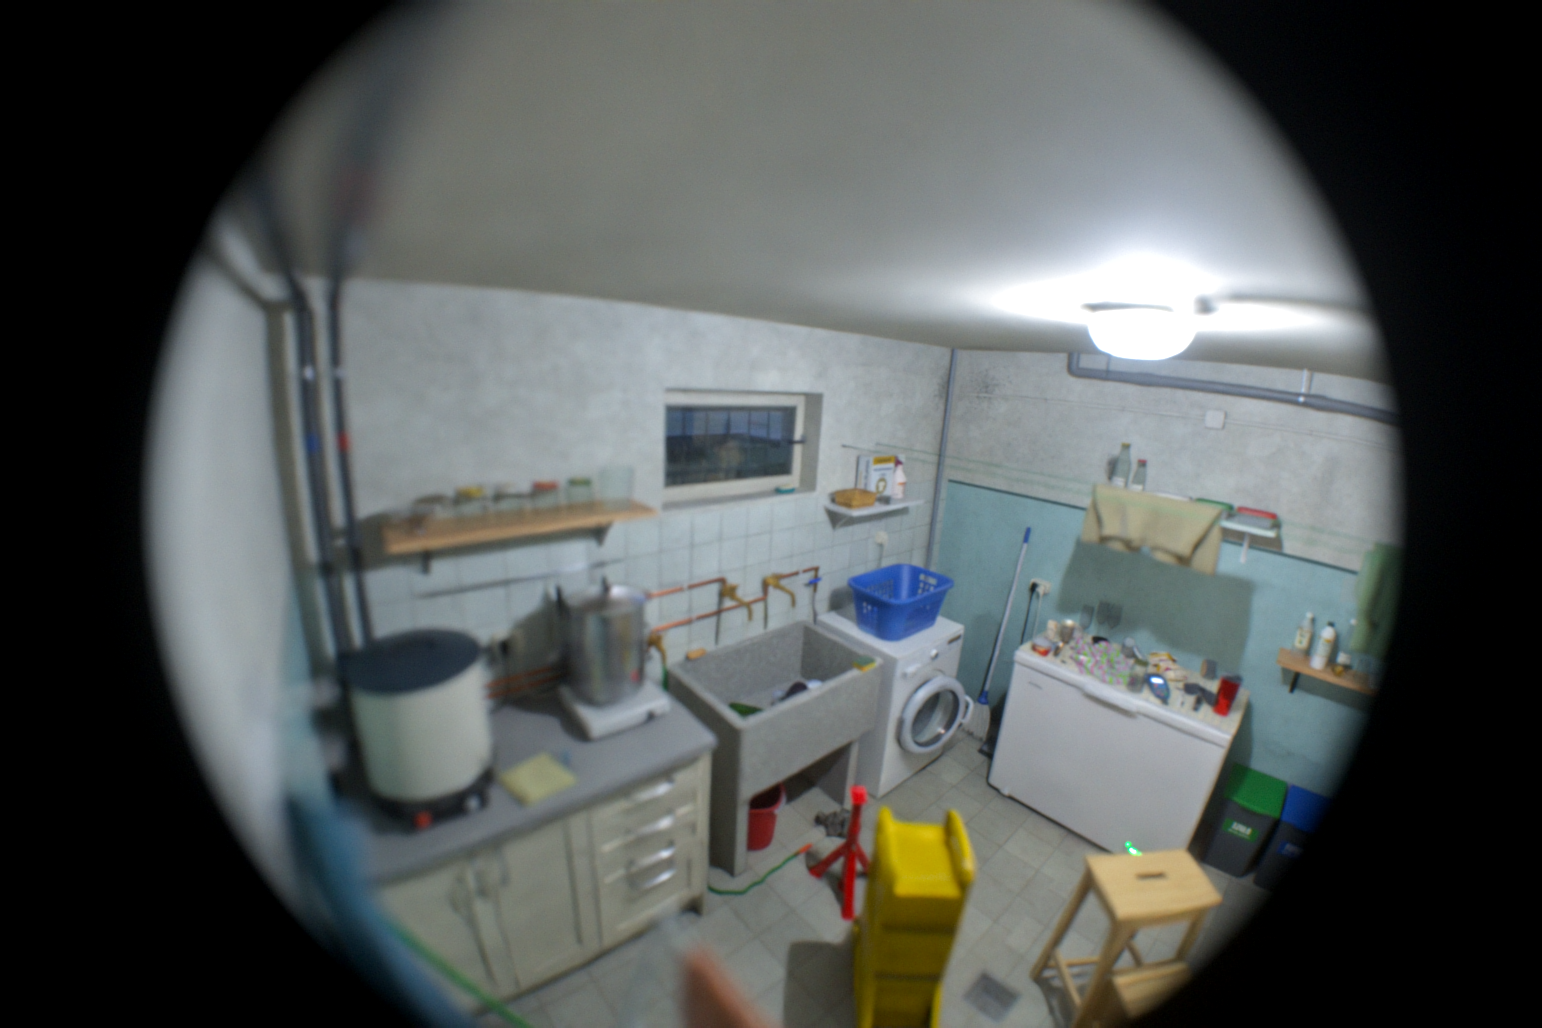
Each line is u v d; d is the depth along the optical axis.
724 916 2.088
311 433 1.350
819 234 0.859
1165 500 2.002
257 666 0.666
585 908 1.677
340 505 1.501
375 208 0.729
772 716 2.111
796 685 2.675
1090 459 2.933
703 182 0.638
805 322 2.321
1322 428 2.098
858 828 2.164
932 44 0.325
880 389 2.983
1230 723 2.075
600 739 1.795
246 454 0.894
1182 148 0.412
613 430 2.028
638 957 1.880
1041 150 0.469
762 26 0.319
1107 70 0.320
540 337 1.785
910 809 2.734
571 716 1.903
